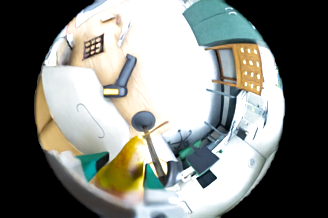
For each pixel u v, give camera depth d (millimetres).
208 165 735
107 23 133
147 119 340
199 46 1044
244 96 808
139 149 76
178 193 874
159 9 546
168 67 1052
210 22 444
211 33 607
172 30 817
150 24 692
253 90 538
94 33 133
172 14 647
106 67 228
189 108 1450
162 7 522
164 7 527
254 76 430
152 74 298
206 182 689
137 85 295
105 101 229
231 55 858
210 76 1359
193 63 1142
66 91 67
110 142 150
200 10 340
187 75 1191
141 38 224
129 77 253
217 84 1514
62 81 54
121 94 230
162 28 768
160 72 304
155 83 315
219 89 1600
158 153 563
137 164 66
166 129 422
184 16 685
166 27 772
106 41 181
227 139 1287
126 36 201
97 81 218
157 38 830
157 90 329
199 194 722
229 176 709
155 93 331
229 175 731
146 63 274
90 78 172
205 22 511
